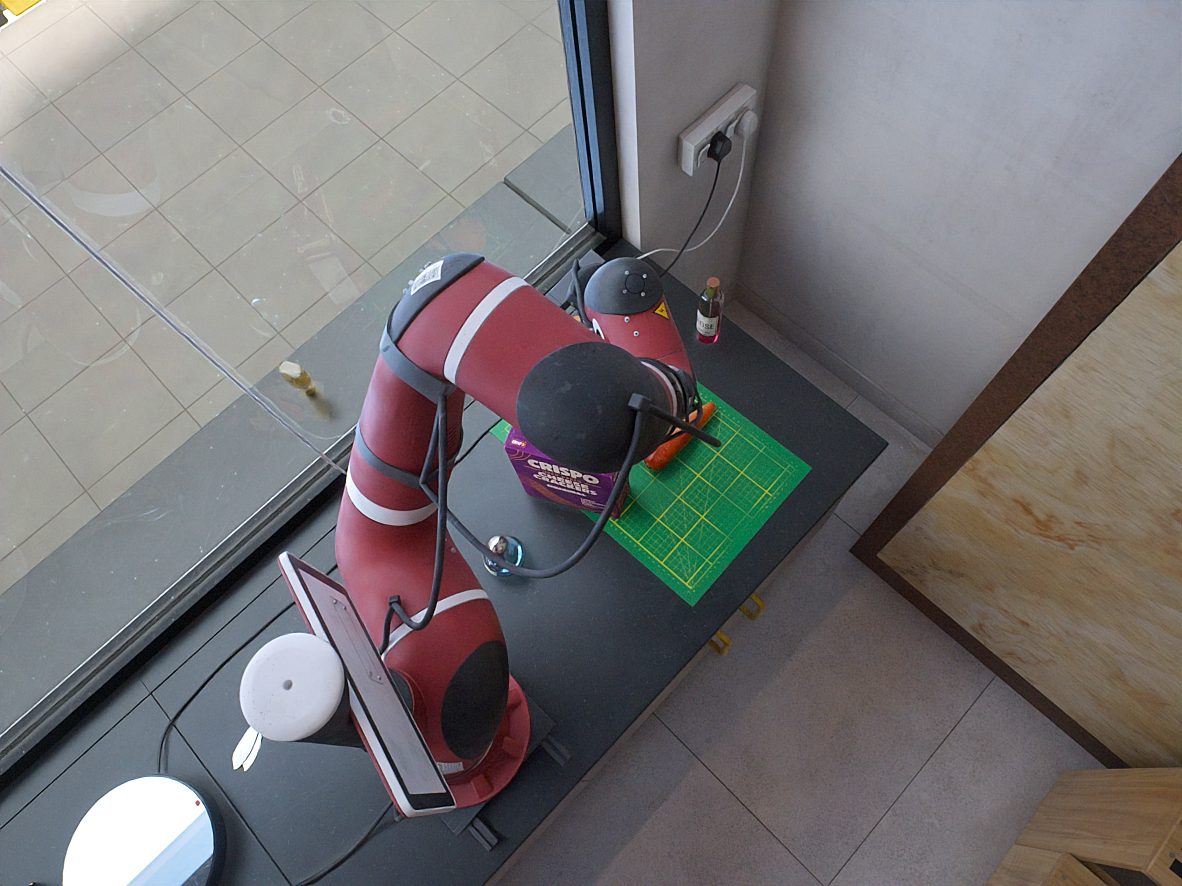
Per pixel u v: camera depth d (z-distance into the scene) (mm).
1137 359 856
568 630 1278
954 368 1657
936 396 1772
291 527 1364
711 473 1358
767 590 1828
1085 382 935
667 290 1502
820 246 1700
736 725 1725
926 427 1877
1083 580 1225
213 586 1310
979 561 1424
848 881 1601
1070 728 1638
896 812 1641
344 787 1214
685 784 1688
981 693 1714
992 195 1279
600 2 1076
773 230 1784
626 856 1645
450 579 920
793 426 1382
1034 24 1040
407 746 756
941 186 1343
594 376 632
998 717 1694
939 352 1656
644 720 1642
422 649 879
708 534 1319
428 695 880
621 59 1154
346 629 795
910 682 1733
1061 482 1098
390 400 736
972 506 1311
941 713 1705
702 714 1738
